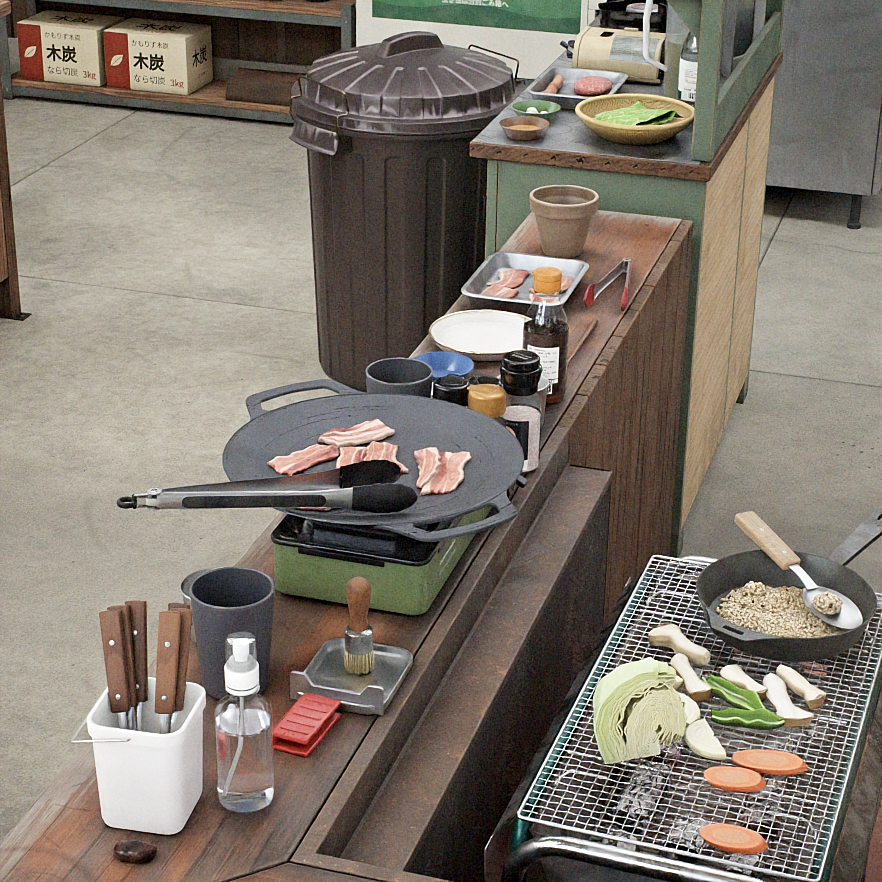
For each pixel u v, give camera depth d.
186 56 6.439
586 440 2.751
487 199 3.587
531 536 2.454
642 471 3.253
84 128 6.376
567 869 1.943
